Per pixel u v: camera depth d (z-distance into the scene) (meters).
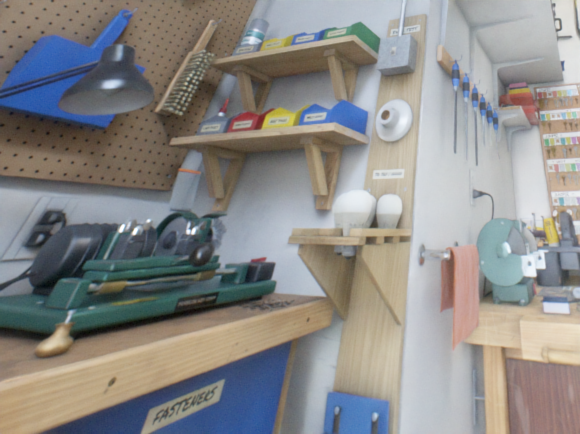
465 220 1.090
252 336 0.513
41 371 0.326
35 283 0.512
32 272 0.514
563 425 0.870
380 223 0.717
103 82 0.622
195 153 1.058
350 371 0.639
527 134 2.122
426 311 0.745
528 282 1.062
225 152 0.966
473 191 1.199
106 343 0.406
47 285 0.515
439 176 0.952
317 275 0.635
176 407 0.434
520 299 1.001
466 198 1.138
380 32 1.136
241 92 1.074
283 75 1.150
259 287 0.646
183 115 1.025
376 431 0.581
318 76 1.113
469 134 1.308
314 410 0.637
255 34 1.210
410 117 0.886
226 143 0.914
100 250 0.557
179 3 1.073
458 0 1.461
